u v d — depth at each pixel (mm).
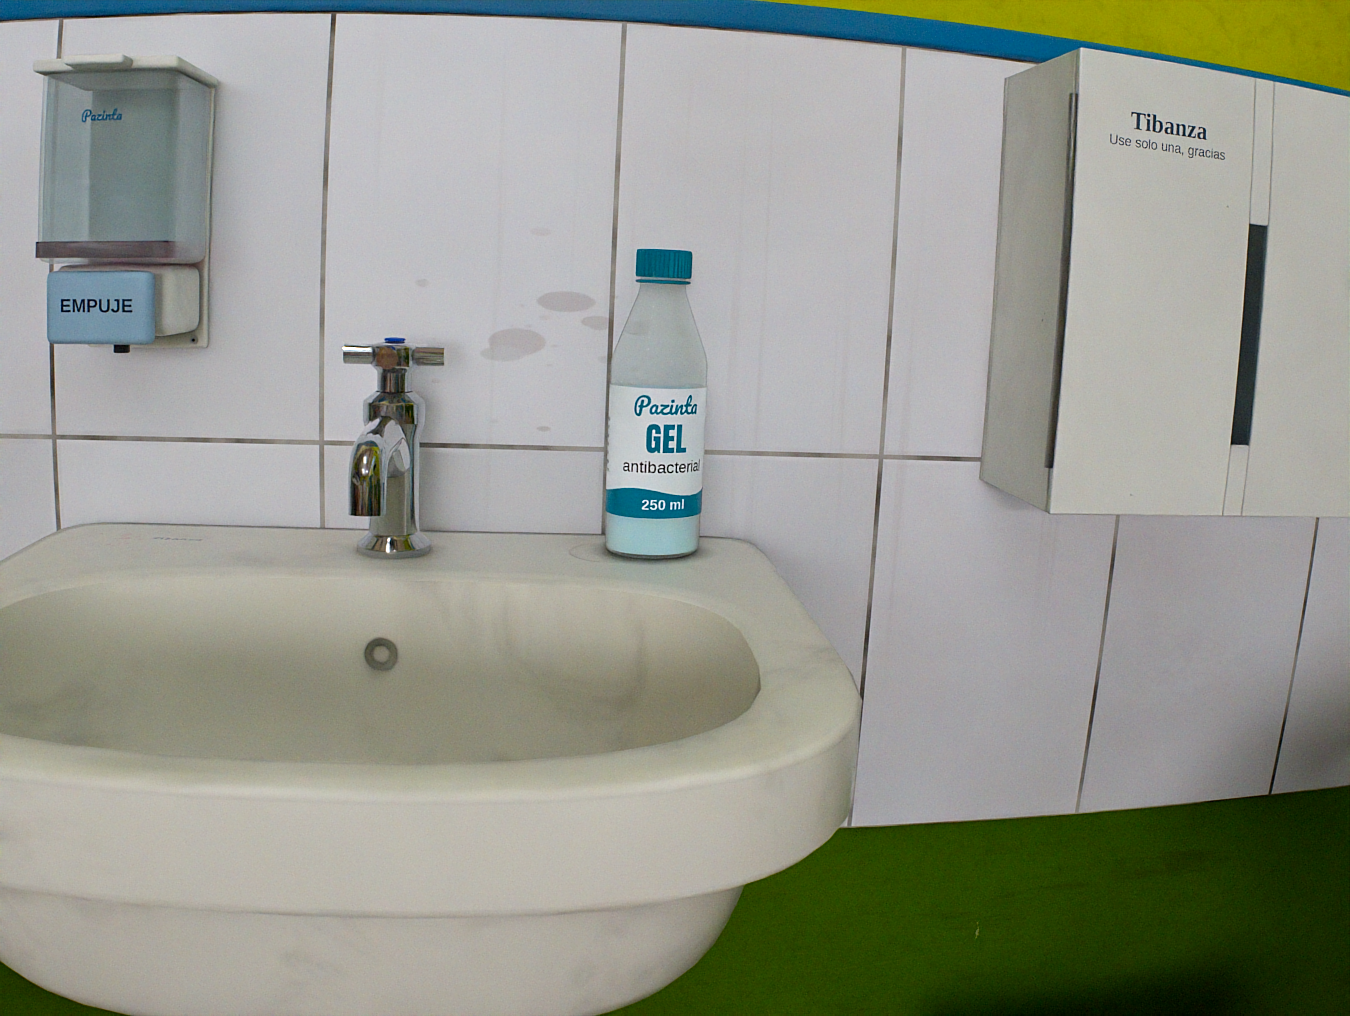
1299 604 879
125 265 652
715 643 620
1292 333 699
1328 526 870
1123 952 925
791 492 801
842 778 462
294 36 702
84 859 366
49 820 362
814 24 743
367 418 679
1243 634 875
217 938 399
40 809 361
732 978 873
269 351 736
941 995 905
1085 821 893
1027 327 735
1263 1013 967
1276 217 684
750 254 768
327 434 751
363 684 656
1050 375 698
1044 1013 925
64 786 361
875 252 780
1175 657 869
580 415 772
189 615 631
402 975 415
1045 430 705
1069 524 835
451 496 770
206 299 717
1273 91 670
